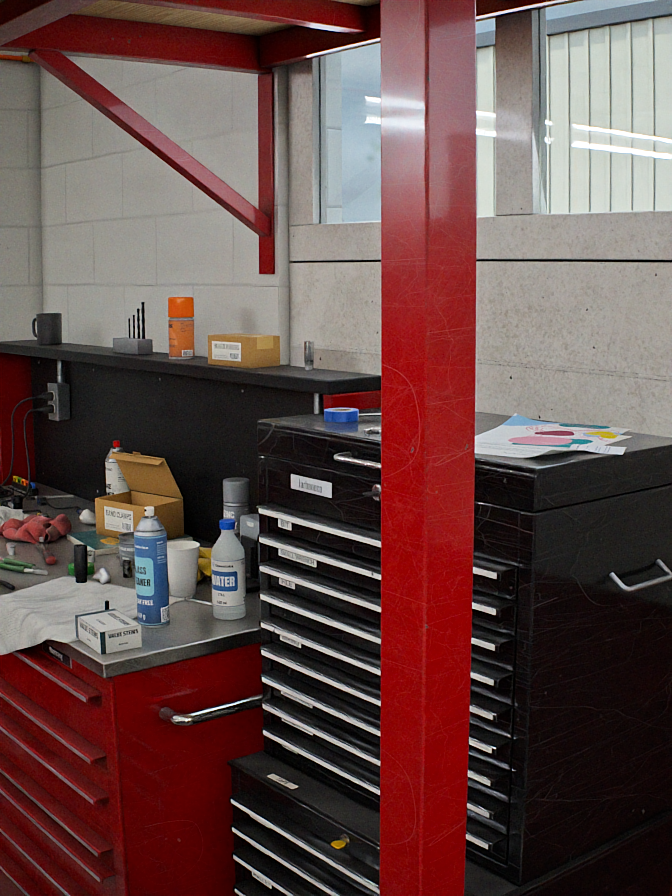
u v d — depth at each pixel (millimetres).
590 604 1700
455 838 1404
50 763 2294
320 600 2007
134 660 2091
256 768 2118
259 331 2905
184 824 2210
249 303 2928
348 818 1916
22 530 2949
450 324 1296
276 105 2762
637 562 1764
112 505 2950
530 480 1595
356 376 2392
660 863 1906
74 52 2430
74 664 2203
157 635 2216
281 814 2049
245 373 2542
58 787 2344
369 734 1935
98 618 2167
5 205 3774
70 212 3683
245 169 2888
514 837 1680
